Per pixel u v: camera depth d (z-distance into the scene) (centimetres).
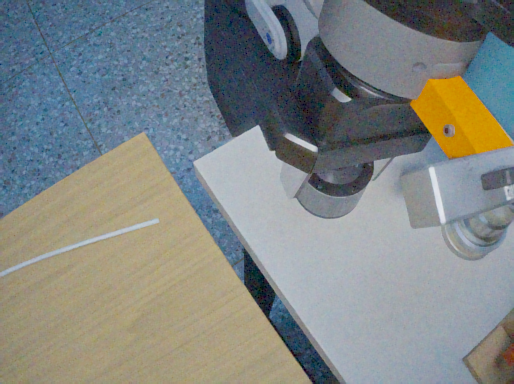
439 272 36.1
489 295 35.3
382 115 26.7
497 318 34.5
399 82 22.1
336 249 36.8
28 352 32.7
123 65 137.6
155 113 130.7
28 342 33.0
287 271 36.0
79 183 38.6
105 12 147.2
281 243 36.9
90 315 34.2
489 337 32.9
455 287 35.6
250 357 33.4
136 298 34.9
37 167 123.4
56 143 126.5
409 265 36.3
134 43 141.2
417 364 33.1
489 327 34.2
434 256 36.6
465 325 34.3
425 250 36.8
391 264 36.4
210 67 116.8
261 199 38.4
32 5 150.2
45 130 128.2
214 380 32.6
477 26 19.0
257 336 34.0
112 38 142.2
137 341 33.6
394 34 20.1
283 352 33.5
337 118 25.6
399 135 29.1
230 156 39.9
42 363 32.4
